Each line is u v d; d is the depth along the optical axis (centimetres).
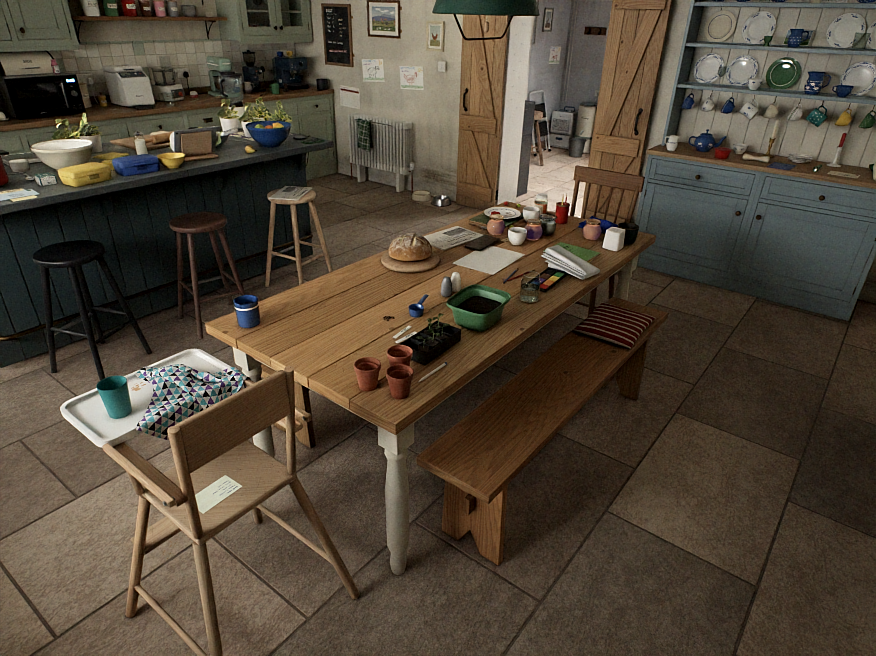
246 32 572.5
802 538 223.3
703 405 297.1
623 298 308.2
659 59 426.2
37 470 246.1
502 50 500.3
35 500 231.5
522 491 241.4
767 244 394.6
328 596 196.7
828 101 380.6
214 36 582.4
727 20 396.8
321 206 574.4
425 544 216.5
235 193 386.6
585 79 803.7
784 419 288.4
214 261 390.4
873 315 390.9
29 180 294.2
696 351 344.3
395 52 576.9
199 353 190.0
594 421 283.5
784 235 386.3
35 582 199.2
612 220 492.8
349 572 205.2
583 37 784.5
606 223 306.6
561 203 310.4
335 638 183.8
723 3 377.5
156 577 201.9
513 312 218.3
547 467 254.3
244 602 194.1
